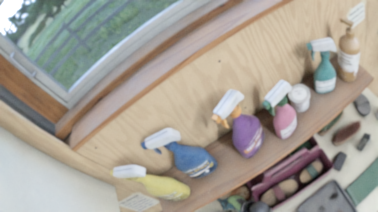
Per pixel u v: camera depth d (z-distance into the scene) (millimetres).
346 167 786
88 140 537
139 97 506
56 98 559
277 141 644
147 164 719
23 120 407
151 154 687
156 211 1051
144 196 880
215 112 472
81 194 556
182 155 582
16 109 543
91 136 532
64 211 451
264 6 454
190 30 527
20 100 530
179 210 678
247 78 601
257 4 470
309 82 684
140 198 882
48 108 564
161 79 494
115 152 618
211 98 606
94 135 534
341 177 779
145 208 977
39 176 438
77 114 572
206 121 670
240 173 651
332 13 519
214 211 1005
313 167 811
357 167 753
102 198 635
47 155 511
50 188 453
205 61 508
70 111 599
